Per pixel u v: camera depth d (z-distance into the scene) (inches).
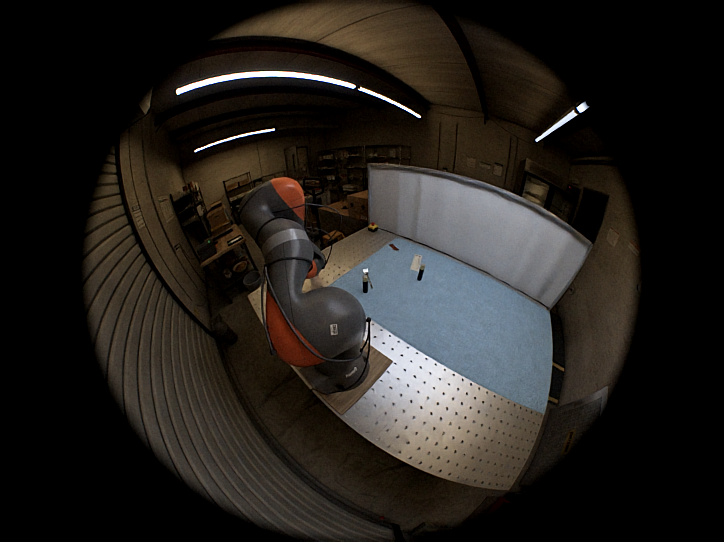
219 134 88.82
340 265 44.76
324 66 36.80
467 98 52.88
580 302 27.52
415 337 27.43
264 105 78.15
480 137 84.70
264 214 14.75
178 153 58.92
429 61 24.66
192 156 77.86
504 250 33.11
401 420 16.22
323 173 235.85
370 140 160.90
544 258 24.10
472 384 18.58
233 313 63.16
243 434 18.00
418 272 41.45
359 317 13.52
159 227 30.58
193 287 54.66
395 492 11.81
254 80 31.39
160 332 15.37
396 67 37.75
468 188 32.77
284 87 53.85
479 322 28.02
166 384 8.58
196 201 73.82
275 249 13.22
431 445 12.01
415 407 17.62
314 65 33.99
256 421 28.24
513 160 75.46
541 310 26.22
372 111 131.19
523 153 63.74
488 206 31.10
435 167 135.07
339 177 221.90
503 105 36.49
